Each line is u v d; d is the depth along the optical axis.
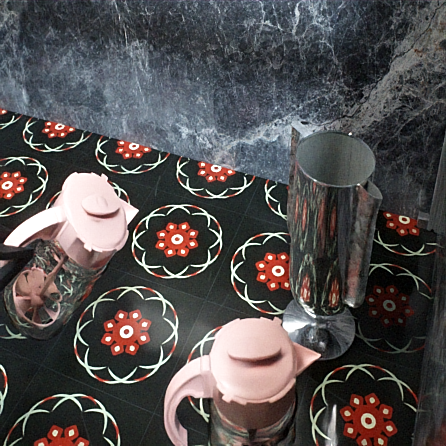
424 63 0.963
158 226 1.098
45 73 1.281
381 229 1.089
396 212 1.116
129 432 0.810
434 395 0.624
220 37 1.083
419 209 1.094
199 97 1.162
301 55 1.040
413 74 0.979
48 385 0.861
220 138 1.189
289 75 1.067
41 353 0.901
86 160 1.240
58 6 1.185
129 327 0.936
